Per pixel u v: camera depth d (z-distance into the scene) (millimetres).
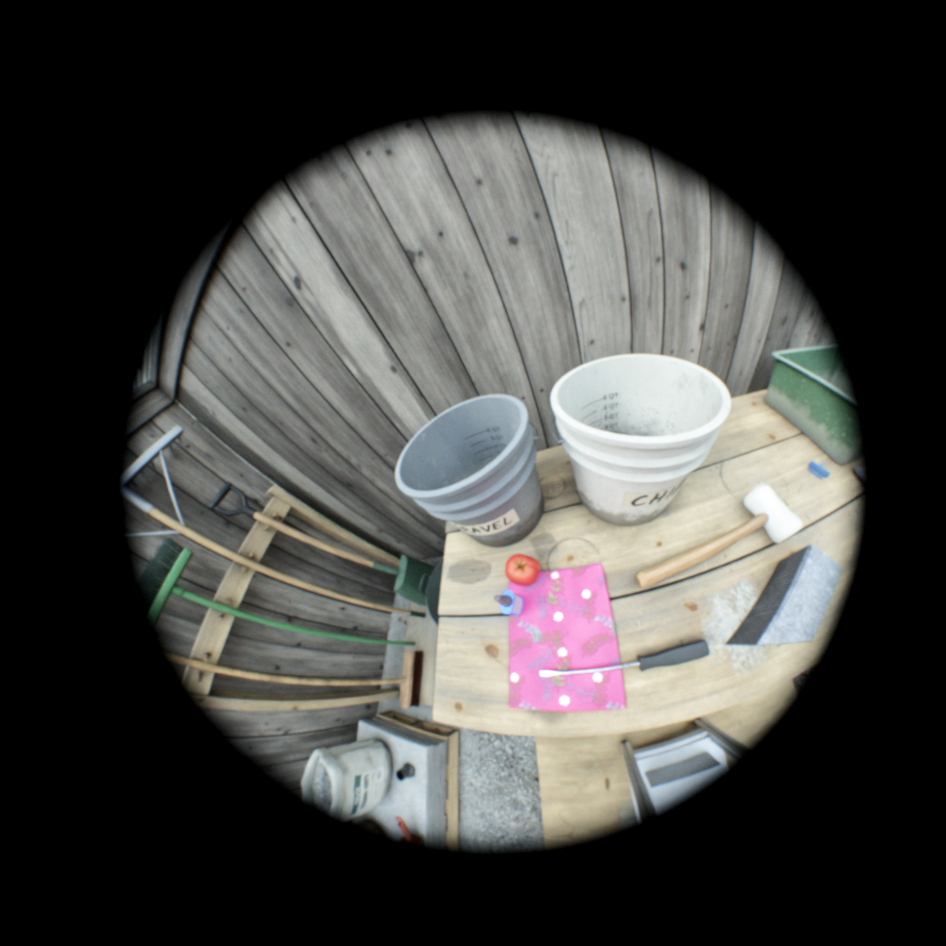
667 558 282
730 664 146
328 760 315
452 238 246
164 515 263
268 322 293
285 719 396
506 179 171
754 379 390
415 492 271
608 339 387
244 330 285
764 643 107
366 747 449
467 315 360
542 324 375
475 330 384
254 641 458
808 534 162
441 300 333
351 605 958
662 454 186
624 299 317
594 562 335
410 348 404
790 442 252
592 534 370
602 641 248
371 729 584
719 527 264
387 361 422
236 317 255
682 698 153
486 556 430
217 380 351
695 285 260
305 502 867
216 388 368
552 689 229
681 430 287
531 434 312
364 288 294
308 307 296
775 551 188
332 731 521
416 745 513
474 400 396
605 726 171
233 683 314
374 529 1067
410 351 409
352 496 826
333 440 589
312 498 839
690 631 202
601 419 402
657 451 184
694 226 173
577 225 223
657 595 256
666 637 214
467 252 267
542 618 306
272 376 394
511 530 372
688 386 239
